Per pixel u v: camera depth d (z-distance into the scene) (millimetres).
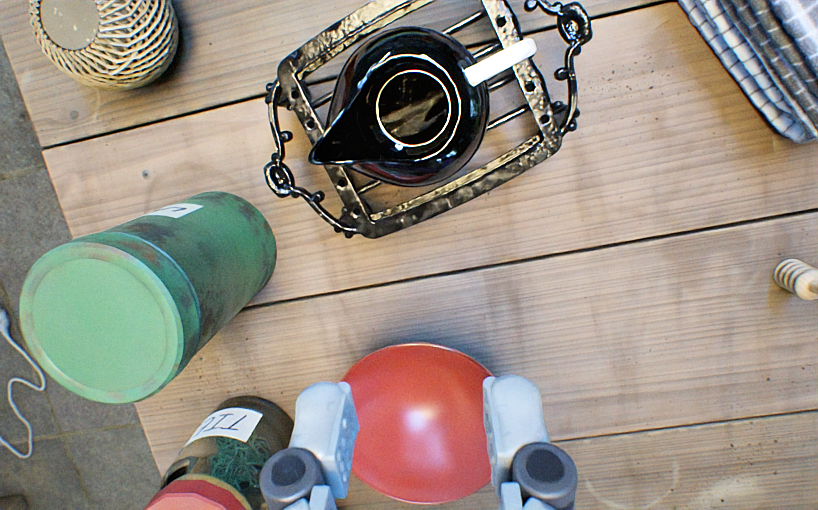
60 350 267
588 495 420
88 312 259
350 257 391
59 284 257
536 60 343
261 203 388
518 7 336
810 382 377
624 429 402
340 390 132
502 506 106
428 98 289
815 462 393
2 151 1267
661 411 395
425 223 378
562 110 300
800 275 335
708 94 337
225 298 308
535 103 285
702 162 348
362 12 282
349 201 309
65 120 388
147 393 266
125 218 402
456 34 344
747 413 388
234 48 361
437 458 382
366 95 289
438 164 259
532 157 292
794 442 390
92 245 250
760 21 271
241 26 357
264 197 386
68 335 264
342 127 281
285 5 351
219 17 357
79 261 253
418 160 256
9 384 1429
